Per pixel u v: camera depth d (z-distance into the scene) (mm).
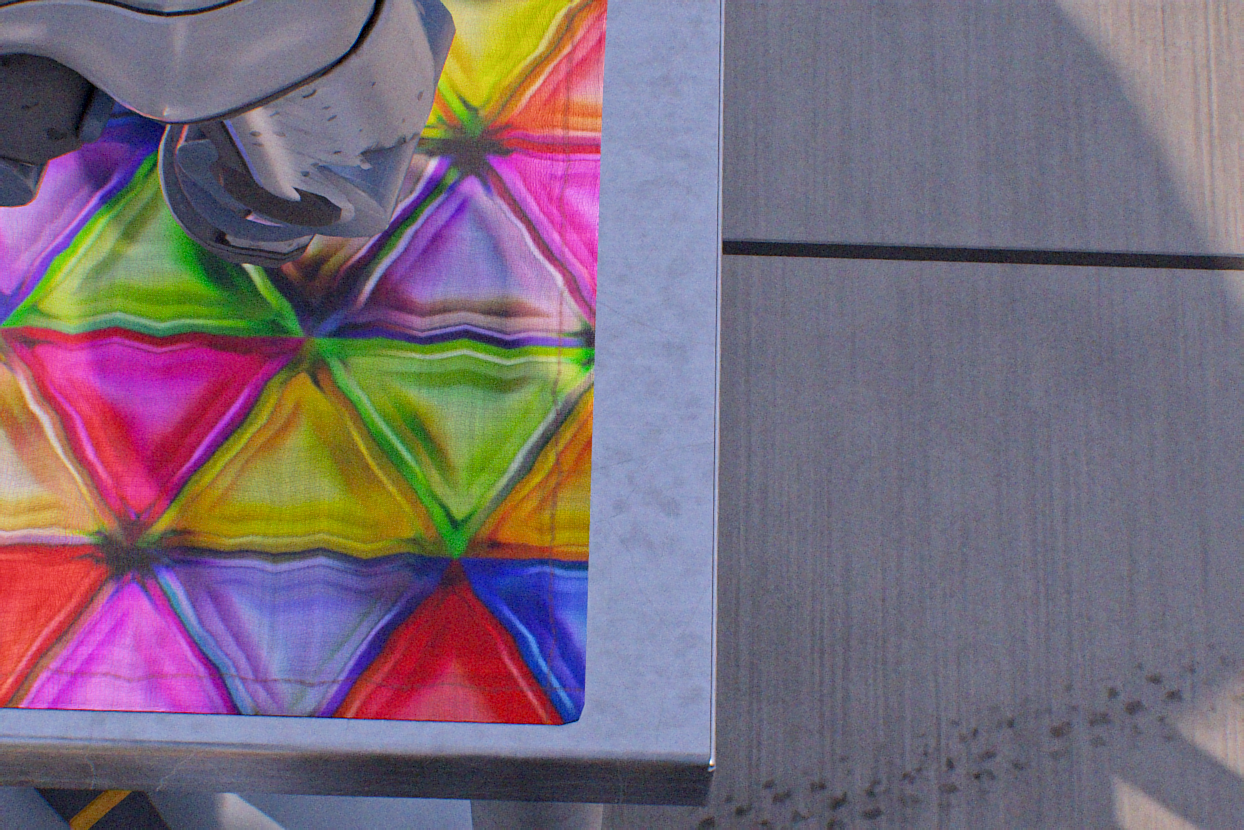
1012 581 1712
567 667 809
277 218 390
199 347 838
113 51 325
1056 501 1730
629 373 840
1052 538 1722
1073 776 1674
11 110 356
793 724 1680
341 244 850
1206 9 1841
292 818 1429
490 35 874
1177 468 1738
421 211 854
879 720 1682
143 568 816
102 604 812
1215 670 1697
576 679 808
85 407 831
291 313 842
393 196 383
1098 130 1811
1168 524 1726
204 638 809
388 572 817
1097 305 1772
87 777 824
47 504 821
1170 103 1819
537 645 811
